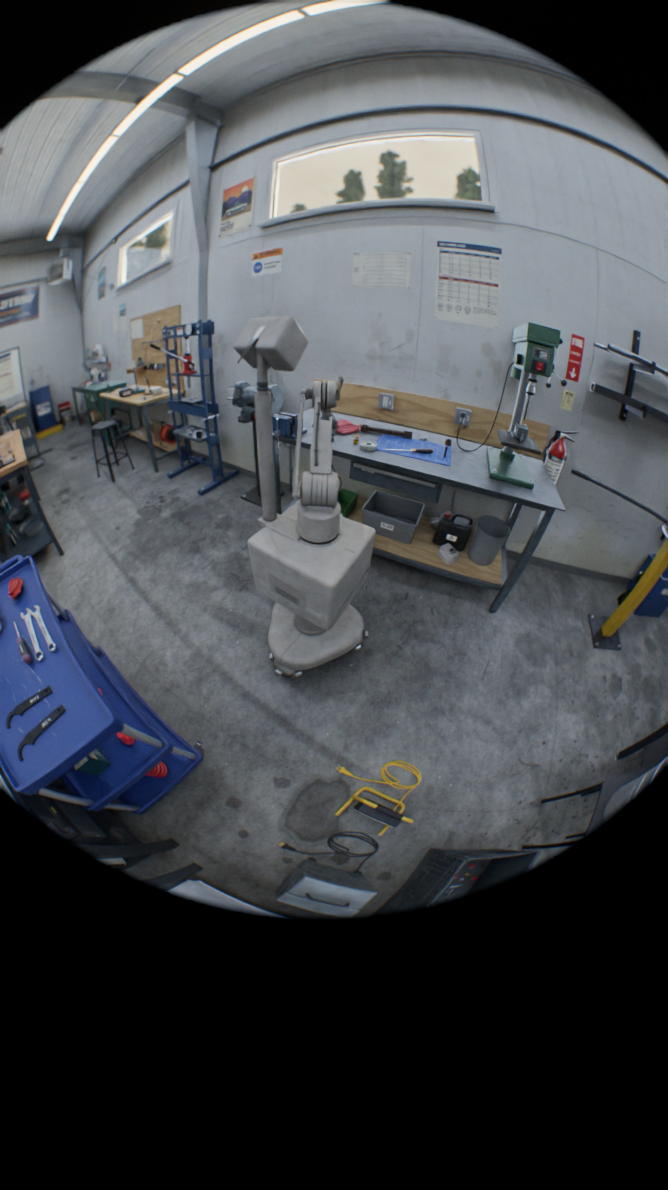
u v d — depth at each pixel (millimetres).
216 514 2382
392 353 1830
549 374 998
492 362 1520
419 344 1716
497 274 1274
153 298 2830
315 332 2042
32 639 381
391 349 1822
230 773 625
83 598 1315
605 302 939
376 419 2060
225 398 2777
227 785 562
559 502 1058
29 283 2862
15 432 1743
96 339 4117
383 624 1465
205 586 1652
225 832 316
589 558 1505
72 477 2720
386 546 1811
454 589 1679
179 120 1227
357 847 290
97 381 4338
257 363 800
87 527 1971
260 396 829
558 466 1389
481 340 1503
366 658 1260
